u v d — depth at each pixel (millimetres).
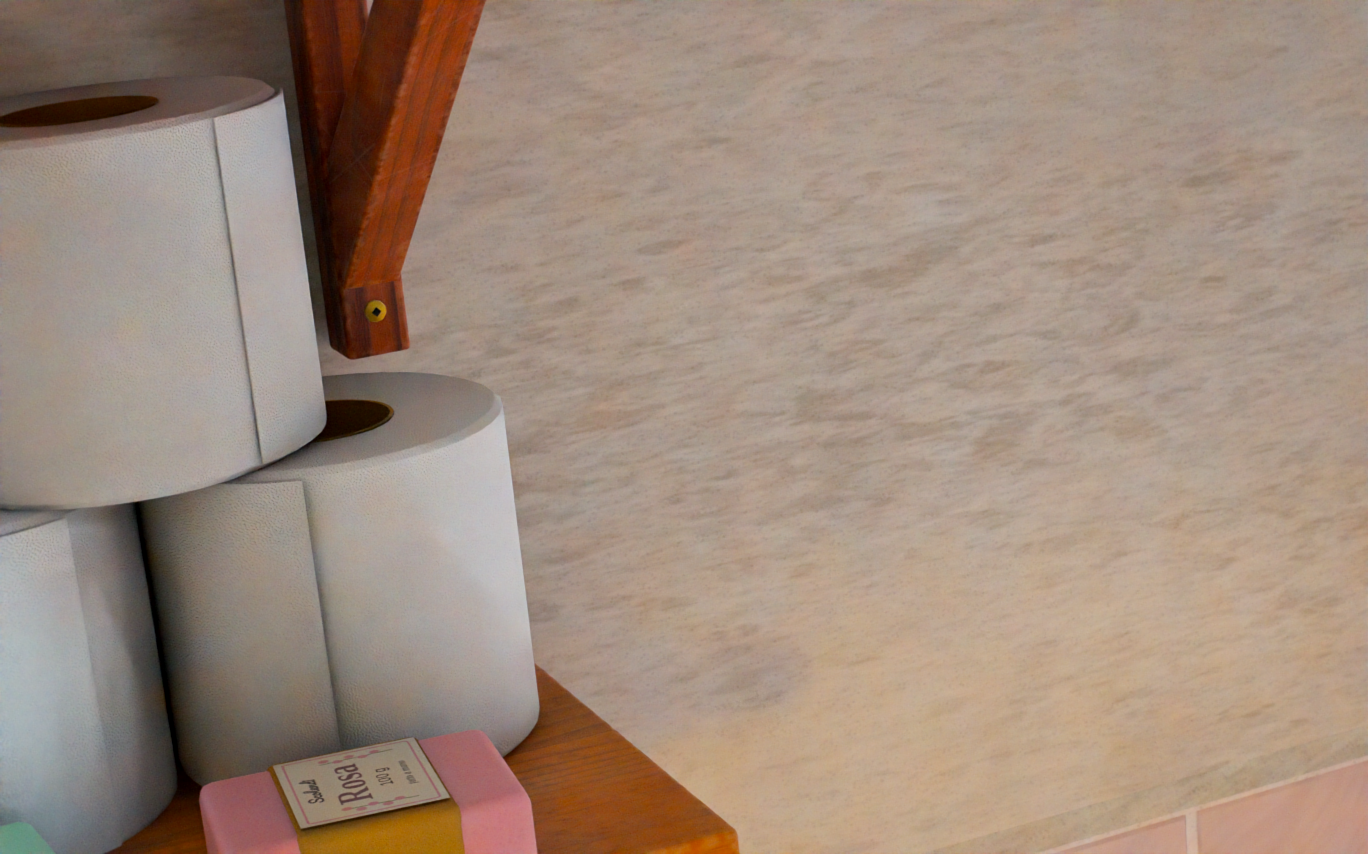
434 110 708
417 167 733
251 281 687
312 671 707
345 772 678
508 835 659
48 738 685
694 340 859
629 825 691
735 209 855
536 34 815
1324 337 960
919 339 893
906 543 908
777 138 856
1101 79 900
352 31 769
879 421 893
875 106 867
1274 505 967
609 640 870
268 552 699
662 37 832
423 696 719
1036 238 903
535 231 829
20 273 662
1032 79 889
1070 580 938
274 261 695
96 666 697
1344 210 952
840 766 916
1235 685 978
